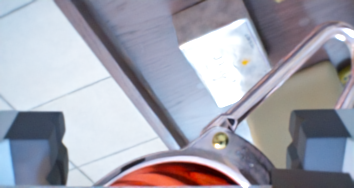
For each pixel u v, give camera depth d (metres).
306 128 0.117
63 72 1.604
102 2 0.481
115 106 1.766
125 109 1.786
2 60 1.520
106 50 0.496
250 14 0.523
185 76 0.576
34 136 0.113
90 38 0.481
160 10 0.500
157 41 0.530
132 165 0.113
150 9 0.497
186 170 0.128
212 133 0.120
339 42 0.576
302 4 0.524
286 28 0.546
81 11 0.464
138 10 0.496
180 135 0.651
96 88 1.684
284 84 0.596
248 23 0.475
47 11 1.417
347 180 0.078
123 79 0.529
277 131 0.572
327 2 0.527
